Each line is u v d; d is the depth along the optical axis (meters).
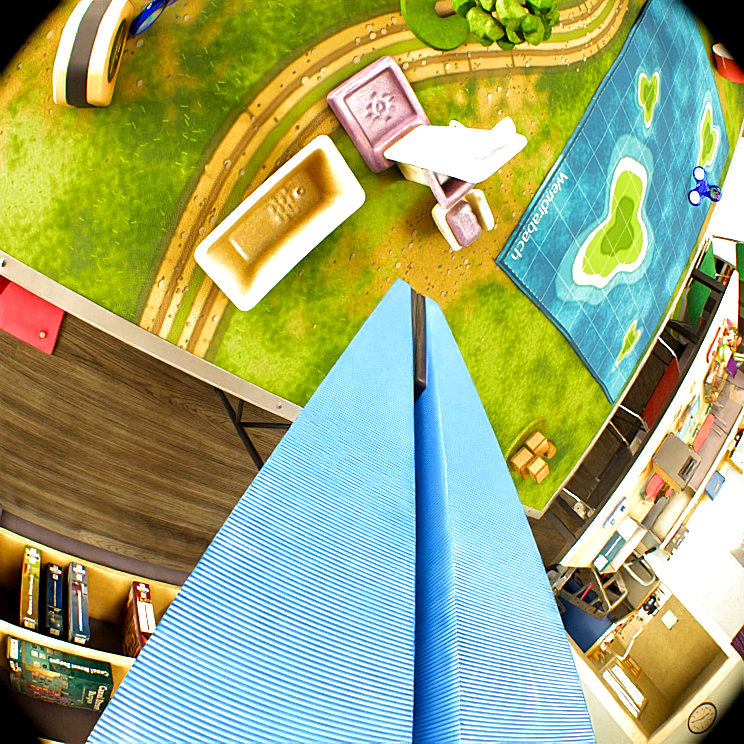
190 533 1.558
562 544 3.660
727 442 2.396
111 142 0.221
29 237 0.217
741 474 2.559
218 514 1.580
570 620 4.288
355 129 0.290
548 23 0.203
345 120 0.284
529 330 0.504
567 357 0.573
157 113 0.228
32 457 1.087
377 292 0.382
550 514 1.772
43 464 1.120
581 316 0.540
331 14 0.242
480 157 0.222
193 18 0.202
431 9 0.264
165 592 1.470
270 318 0.347
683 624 4.735
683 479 1.393
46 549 1.122
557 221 0.439
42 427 1.071
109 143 0.220
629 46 0.356
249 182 0.286
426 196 0.357
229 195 0.284
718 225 1.962
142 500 1.385
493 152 0.221
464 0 0.199
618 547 1.750
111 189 0.237
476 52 0.304
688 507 2.503
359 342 0.058
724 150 0.576
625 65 0.369
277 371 0.373
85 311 0.265
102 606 1.348
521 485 0.680
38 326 0.936
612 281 0.545
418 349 0.072
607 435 2.969
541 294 0.478
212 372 0.342
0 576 1.037
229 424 1.423
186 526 1.533
